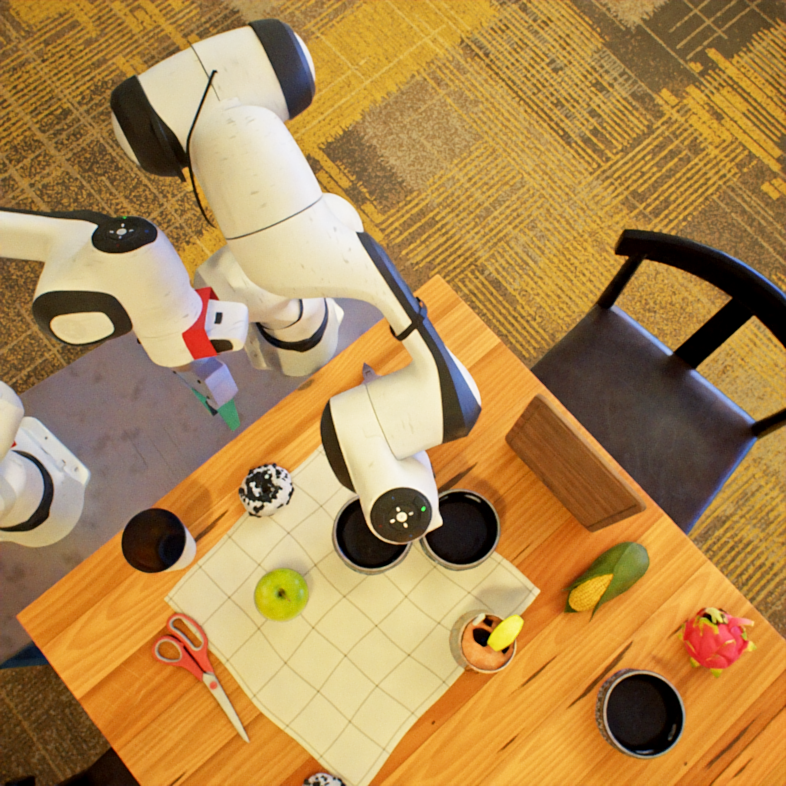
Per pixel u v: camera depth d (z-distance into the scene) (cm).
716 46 245.2
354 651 127.4
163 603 128.6
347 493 133.7
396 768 123.3
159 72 86.2
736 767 124.5
